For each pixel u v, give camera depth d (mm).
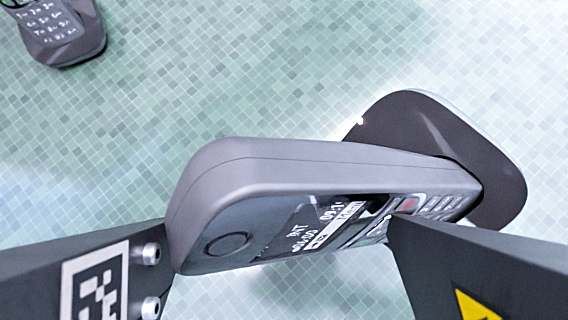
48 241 71
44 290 51
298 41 352
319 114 333
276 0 365
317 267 300
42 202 328
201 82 348
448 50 340
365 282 295
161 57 357
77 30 336
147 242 89
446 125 153
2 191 333
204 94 345
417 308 95
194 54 356
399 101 164
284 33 355
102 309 67
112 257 71
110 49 363
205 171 81
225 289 300
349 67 342
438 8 352
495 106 324
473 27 345
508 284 56
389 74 338
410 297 101
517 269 54
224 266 103
